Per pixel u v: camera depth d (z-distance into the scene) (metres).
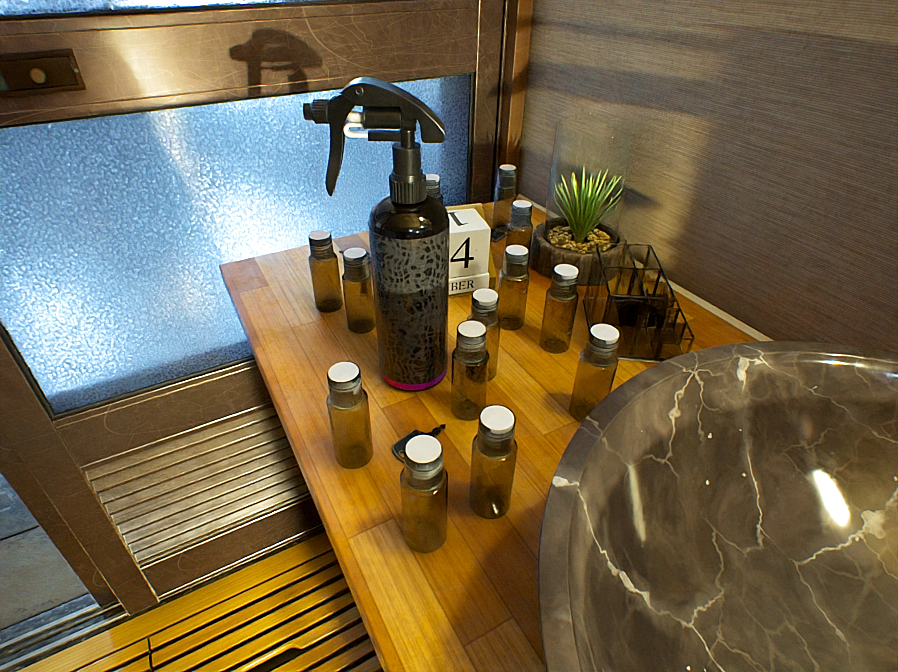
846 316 0.533
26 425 0.784
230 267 0.753
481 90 0.862
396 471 0.466
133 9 0.606
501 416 0.385
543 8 0.782
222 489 1.048
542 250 0.718
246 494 1.080
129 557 1.010
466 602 0.374
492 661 0.344
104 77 0.619
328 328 0.636
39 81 0.575
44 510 0.923
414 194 0.442
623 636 0.273
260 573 1.172
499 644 0.352
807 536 0.362
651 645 0.286
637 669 0.267
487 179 0.959
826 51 0.485
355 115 0.416
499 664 0.342
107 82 0.623
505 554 0.403
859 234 0.502
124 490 0.937
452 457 0.479
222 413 0.944
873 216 0.488
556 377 0.566
